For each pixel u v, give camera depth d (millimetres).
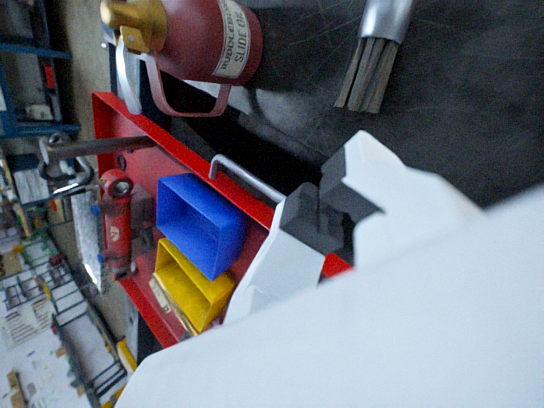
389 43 160
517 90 147
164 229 397
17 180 3526
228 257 337
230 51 219
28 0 2757
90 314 6283
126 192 474
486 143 162
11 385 5146
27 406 5076
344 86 177
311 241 70
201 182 376
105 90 2795
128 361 1029
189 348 52
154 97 212
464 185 175
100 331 6056
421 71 174
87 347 6195
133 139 410
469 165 170
